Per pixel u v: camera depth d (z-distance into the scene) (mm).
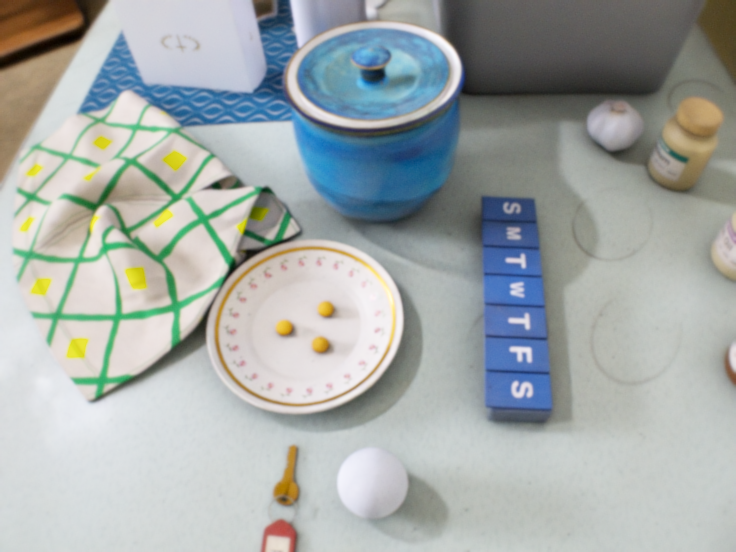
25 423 384
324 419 377
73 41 2055
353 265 429
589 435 358
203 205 455
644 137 509
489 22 472
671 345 389
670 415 360
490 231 429
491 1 453
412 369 393
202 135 545
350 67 402
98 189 482
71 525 342
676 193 468
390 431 369
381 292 414
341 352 399
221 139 539
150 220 480
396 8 655
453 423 369
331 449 365
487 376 363
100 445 373
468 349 399
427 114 354
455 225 462
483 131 523
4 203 515
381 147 368
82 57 650
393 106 365
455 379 387
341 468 329
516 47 496
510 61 510
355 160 376
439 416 373
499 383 360
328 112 361
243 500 349
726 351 382
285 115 552
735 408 358
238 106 565
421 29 408
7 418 387
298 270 435
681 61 576
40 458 369
